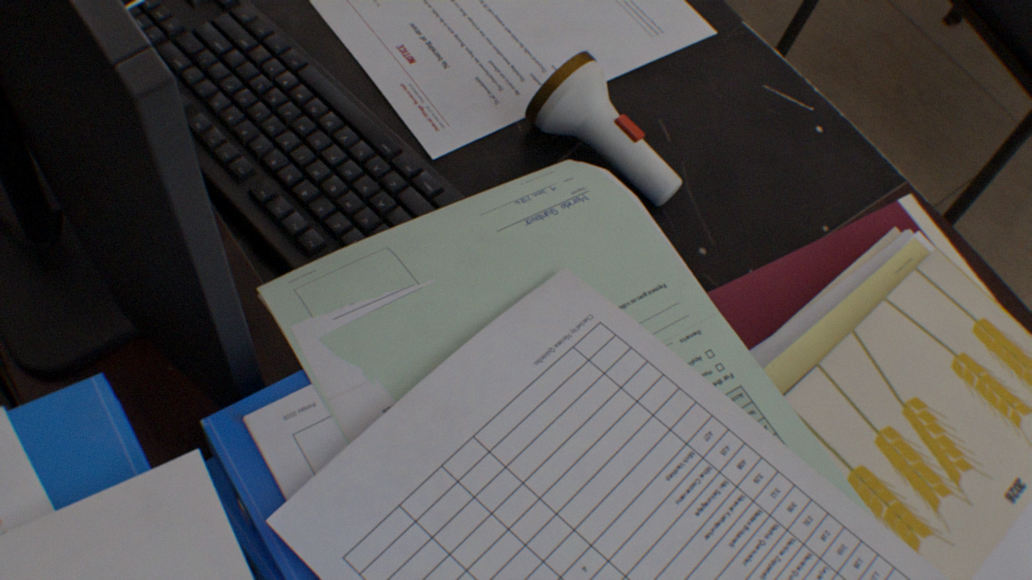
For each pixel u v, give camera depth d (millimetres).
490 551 476
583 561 479
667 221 800
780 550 491
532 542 481
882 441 590
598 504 494
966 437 598
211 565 381
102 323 685
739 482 508
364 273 557
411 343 532
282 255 718
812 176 843
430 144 810
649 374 534
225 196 739
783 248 800
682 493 502
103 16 345
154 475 394
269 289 558
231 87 788
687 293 567
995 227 1833
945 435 597
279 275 736
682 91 874
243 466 490
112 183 407
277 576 499
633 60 884
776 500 505
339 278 555
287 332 530
